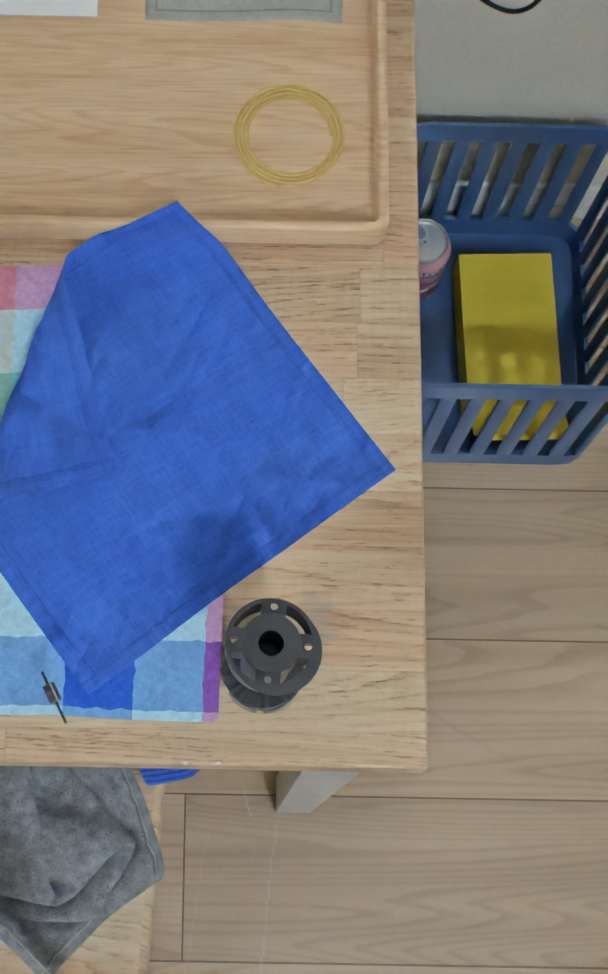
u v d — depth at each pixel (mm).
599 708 1831
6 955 1312
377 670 1092
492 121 1771
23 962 1311
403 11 1224
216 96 1194
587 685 1838
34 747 1076
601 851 1790
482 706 1830
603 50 1627
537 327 1892
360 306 1161
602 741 1822
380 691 1089
